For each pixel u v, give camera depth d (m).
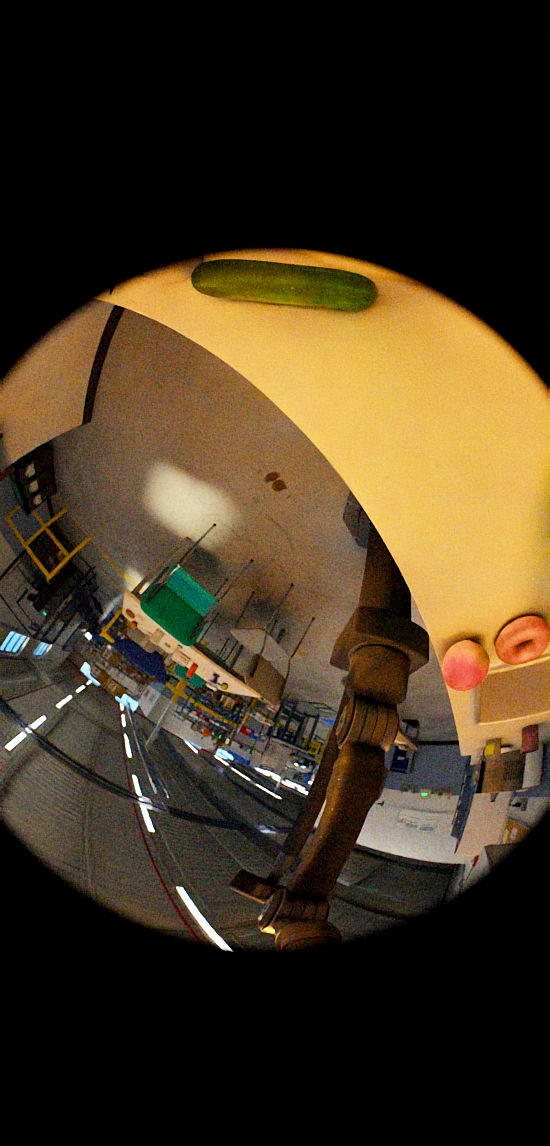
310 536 1.315
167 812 2.533
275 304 0.070
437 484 0.148
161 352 0.618
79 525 2.657
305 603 1.809
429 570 0.216
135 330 0.458
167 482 1.407
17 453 0.603
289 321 0.084
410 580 0.239
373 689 0.407
